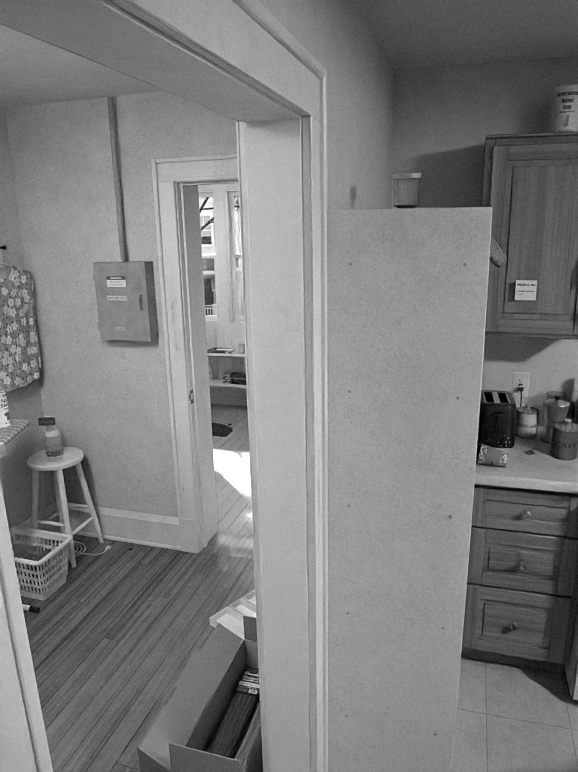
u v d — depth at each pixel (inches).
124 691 93.66
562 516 85.34
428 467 55.51
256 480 56.87
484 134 96.06
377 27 75.73
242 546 135.79
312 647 60.14
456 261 50.04
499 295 90.73
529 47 85.01
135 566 128.85
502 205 86.99
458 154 97.97
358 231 51.72
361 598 61.29
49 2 21.12
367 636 62.30
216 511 142.43
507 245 88.55
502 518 87.65
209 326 237.76
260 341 52.81
